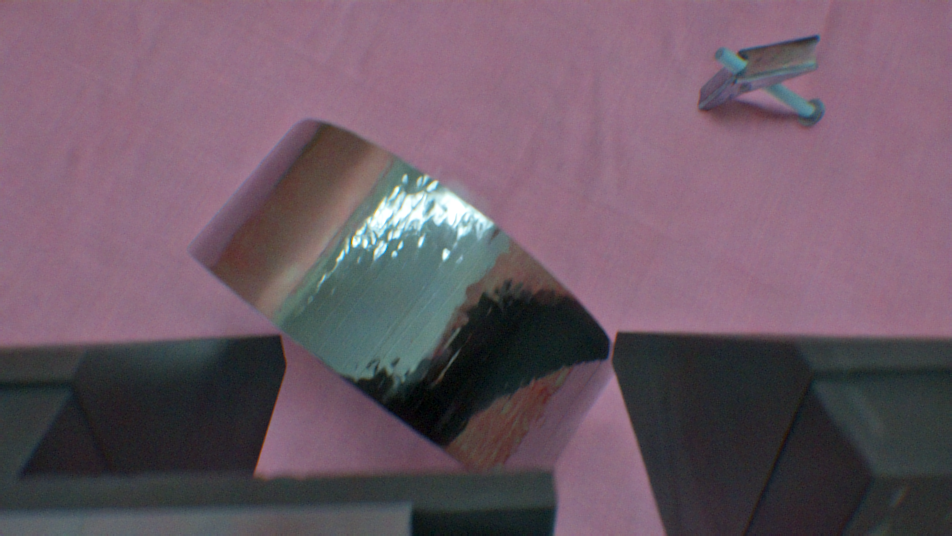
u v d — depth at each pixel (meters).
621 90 0.294
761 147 0.291
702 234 0.282
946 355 0.080
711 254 0.280
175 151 0.280
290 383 0.263
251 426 0.142
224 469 0.125
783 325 0.275
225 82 0.288
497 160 0.285
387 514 0.059
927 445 0.071
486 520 0.061
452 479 0.062
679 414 0.124
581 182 0.284
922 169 0.291
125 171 0.278
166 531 0.057
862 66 0.301
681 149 0.289
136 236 0.272
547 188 0.283
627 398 0.161
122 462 0.086
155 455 0.096
